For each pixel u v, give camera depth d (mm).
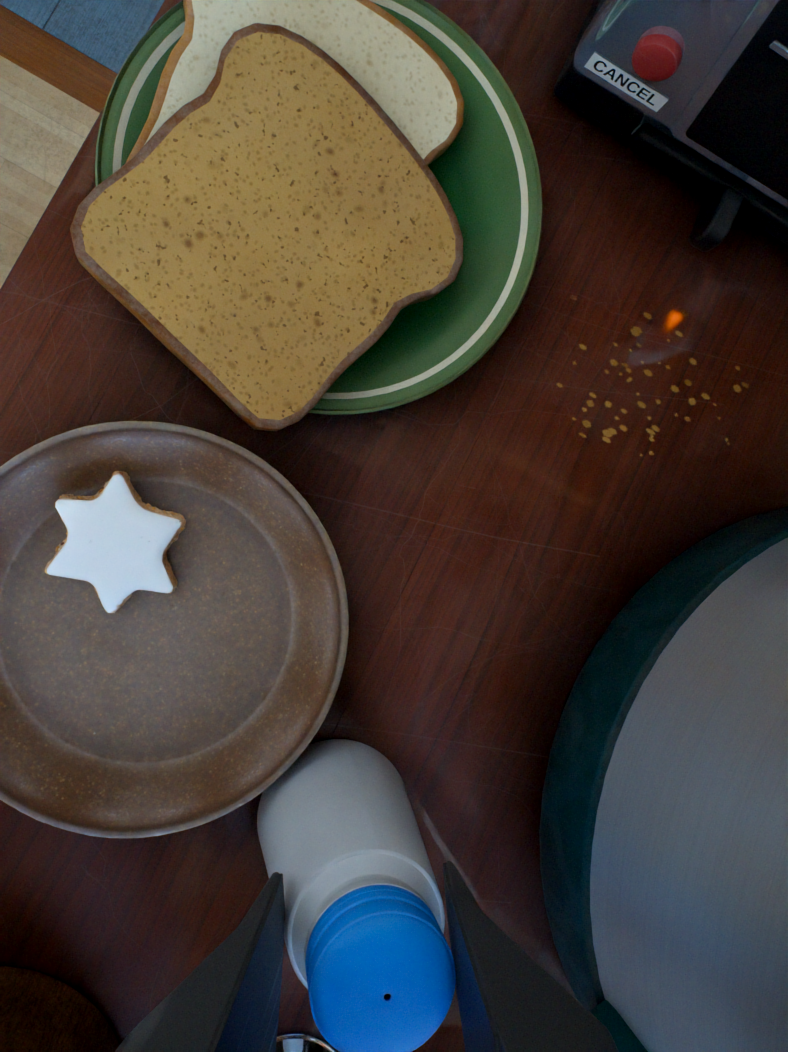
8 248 1109
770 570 232
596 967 236
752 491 314
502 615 293
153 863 267
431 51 261
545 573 296
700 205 310
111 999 264
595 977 236
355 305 248
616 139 303
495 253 279
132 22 1141
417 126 262
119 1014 265
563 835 251
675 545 307
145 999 266
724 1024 169
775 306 317
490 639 292
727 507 312
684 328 309
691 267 309
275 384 243
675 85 256
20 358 259
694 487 309
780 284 317
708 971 176
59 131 1124
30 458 238
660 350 307
